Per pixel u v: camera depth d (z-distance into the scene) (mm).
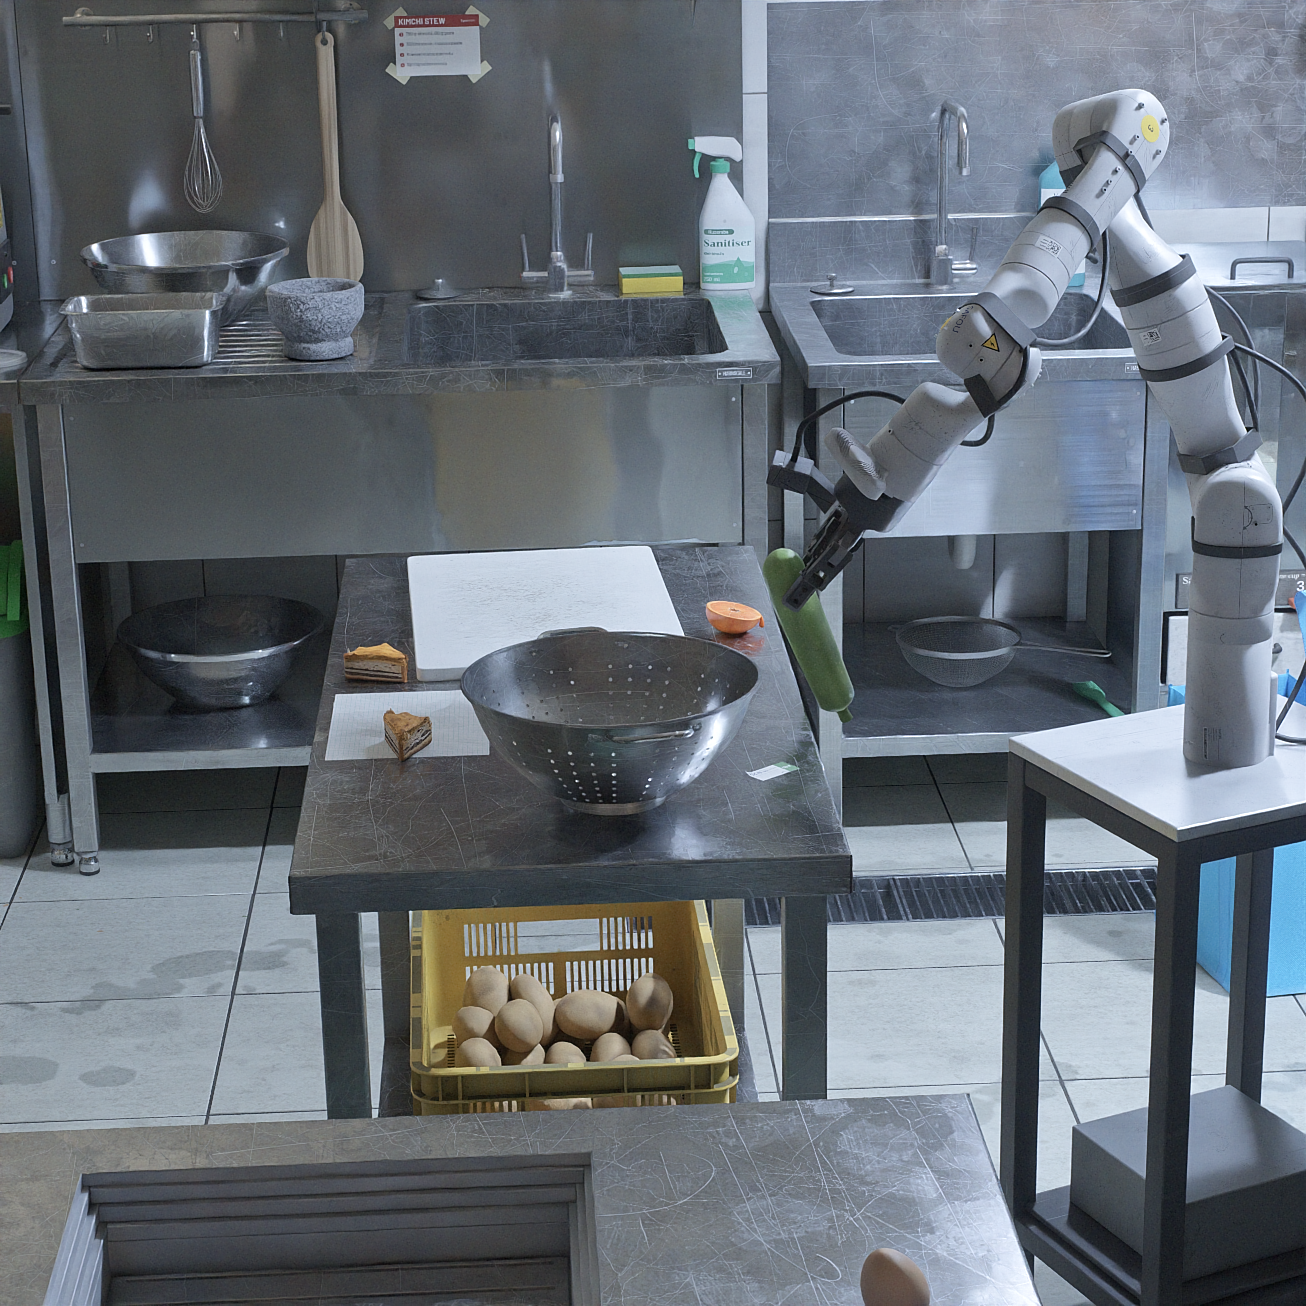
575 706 2818
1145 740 3213
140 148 5106
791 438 5283
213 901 4701
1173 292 2987
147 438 4590
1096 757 3163
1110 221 2916
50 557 4640
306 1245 2041
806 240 5220
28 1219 1971
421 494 4643
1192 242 5275
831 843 2612
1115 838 4898
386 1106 3503
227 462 4609
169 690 4913
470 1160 2047
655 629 3195
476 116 5122
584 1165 2054
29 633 4883
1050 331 5171
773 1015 4246
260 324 4967
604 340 5130
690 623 3265
